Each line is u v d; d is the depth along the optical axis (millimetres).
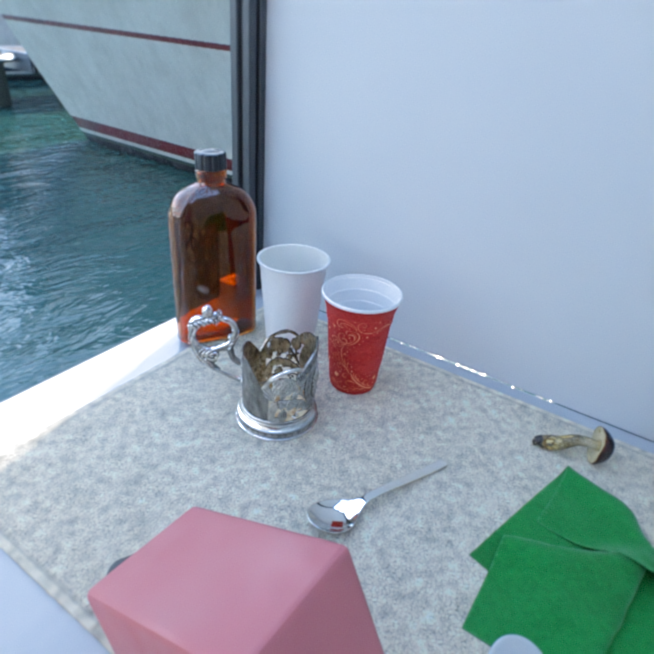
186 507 415
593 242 490
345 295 553
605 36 425
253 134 632
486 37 473
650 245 465
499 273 553
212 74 2945
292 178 654
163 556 288
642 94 427
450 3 479
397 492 444
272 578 245
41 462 443
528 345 566
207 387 546
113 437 474
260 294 741
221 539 287
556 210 497
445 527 417
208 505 418
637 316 494
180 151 3742
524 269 536
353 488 444
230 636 218
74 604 343
